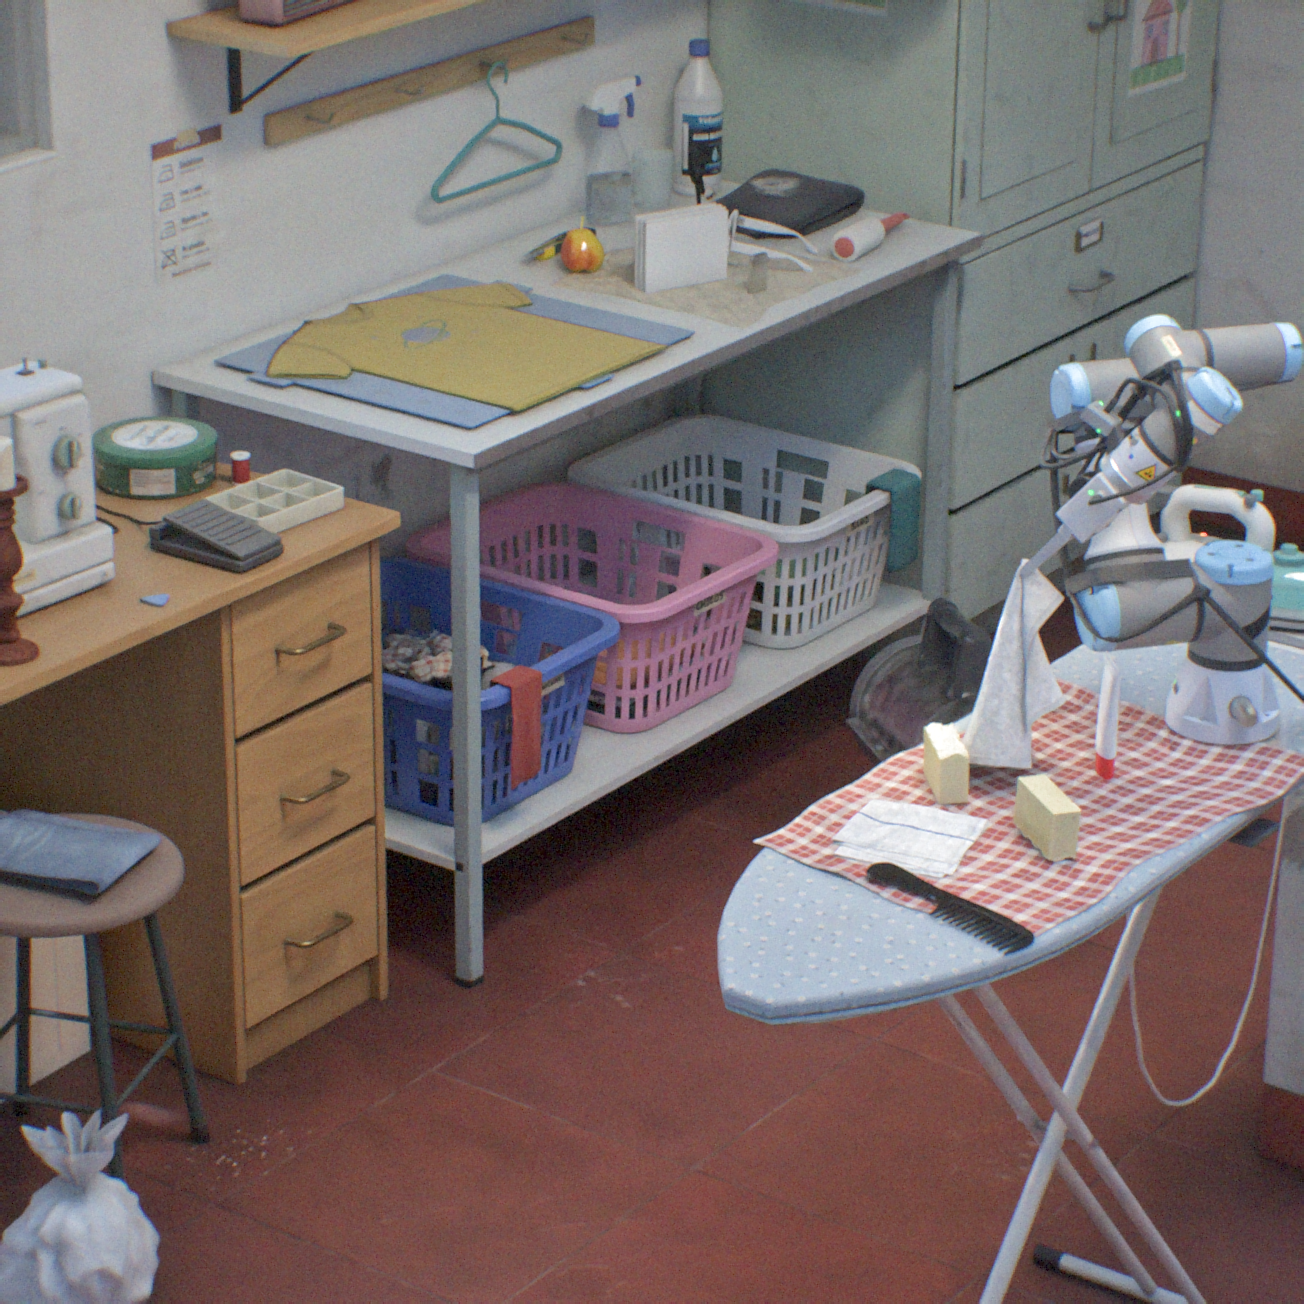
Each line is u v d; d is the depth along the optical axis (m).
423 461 6.154
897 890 3.956
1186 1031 5.495
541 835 6.077
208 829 5.194
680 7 6.448
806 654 6.256
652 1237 4.962
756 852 6.028
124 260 5.462
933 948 3.841
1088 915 3.913
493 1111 5.261
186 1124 5.219
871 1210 5.030
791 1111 5.269
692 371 5.637
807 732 6.461
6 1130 5.199
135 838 4.909
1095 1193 5.076
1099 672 4.502
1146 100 6.776
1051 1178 5.111
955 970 3.799
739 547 6.109
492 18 6.033
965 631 5.695
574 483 6.311
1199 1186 5.095
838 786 6.261
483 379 5.488
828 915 3.907
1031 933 3.859
